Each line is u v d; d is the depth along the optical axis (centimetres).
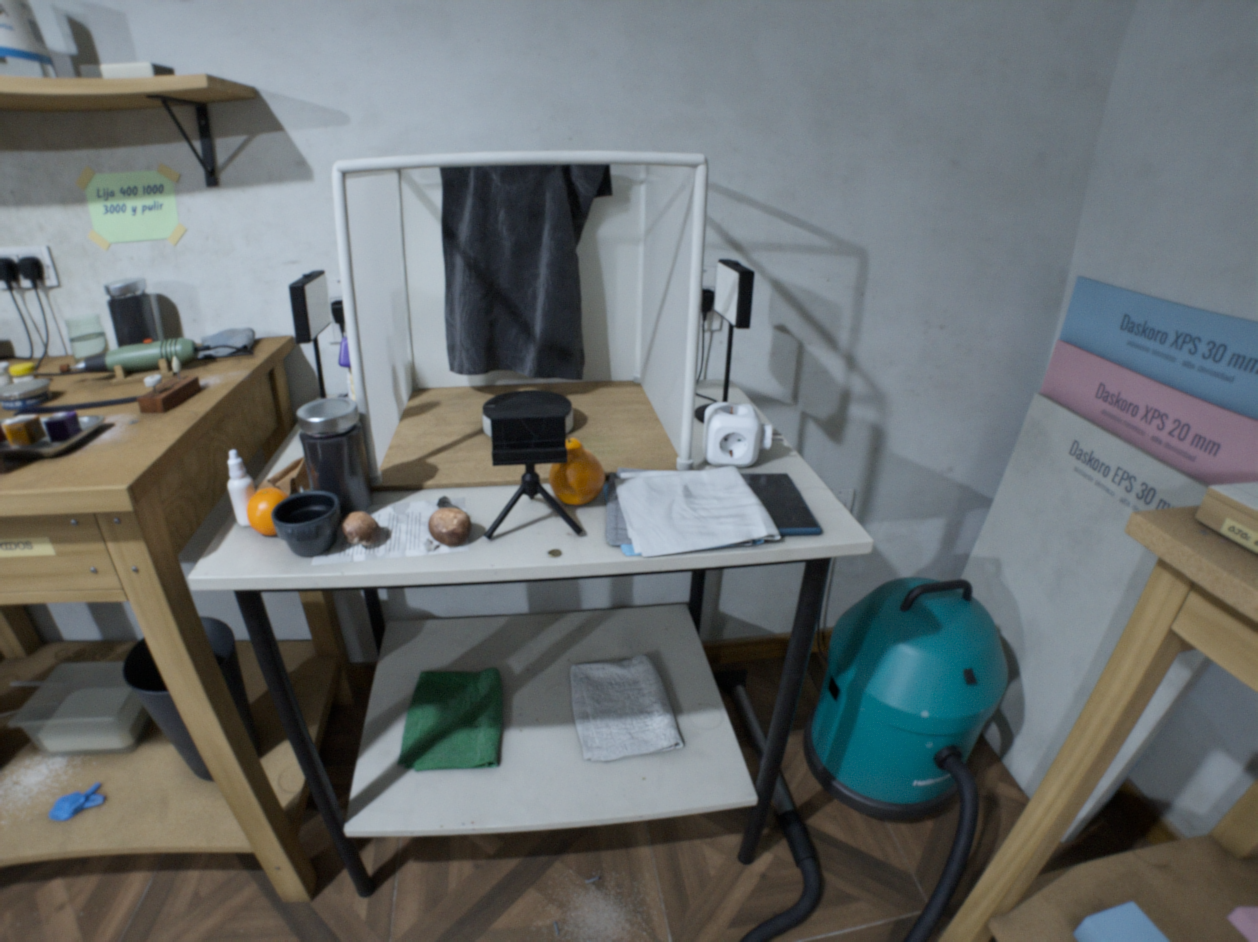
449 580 69.6
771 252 118.3
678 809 98.7
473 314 104.6
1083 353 119.6
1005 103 109.7
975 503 152.4
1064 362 124.9
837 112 107.8
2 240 95.3
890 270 122.8
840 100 106.8
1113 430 111.8
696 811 99.5
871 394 134.6
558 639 136.2
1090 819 109.3
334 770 126.2
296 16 88.7
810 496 85.2
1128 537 104.0
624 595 148.6
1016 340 133.6
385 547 72.3
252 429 99.8
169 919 93.3
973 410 140.1
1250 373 87.5
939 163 114.0
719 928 98.9
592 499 81.4
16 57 75.8
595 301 115.1
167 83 75.2
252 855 105.7
